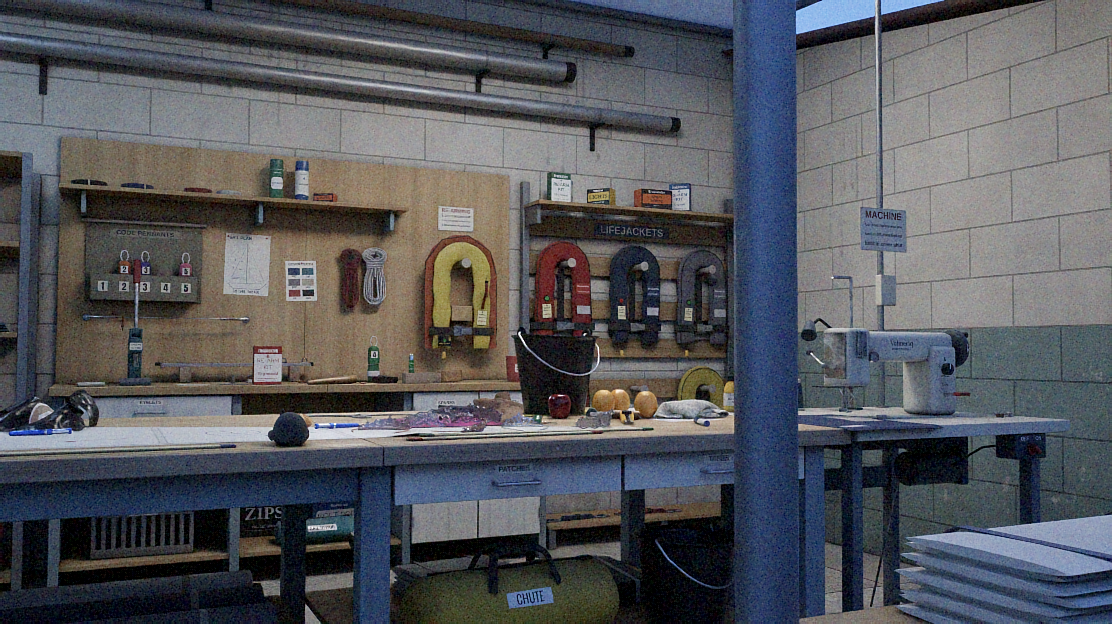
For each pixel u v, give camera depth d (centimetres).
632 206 564.5
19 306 381.3
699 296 577.9
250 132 474.1
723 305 578.7
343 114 493.9
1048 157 397.7
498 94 530.8
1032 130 404.9
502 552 261.4
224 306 464.1
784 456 88.4
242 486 209.8
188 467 197.9
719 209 590.4
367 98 499.6
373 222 496.4
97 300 440.0
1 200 427.8
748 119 90.3
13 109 430.9
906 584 421.5
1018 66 411.8
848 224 504.2
